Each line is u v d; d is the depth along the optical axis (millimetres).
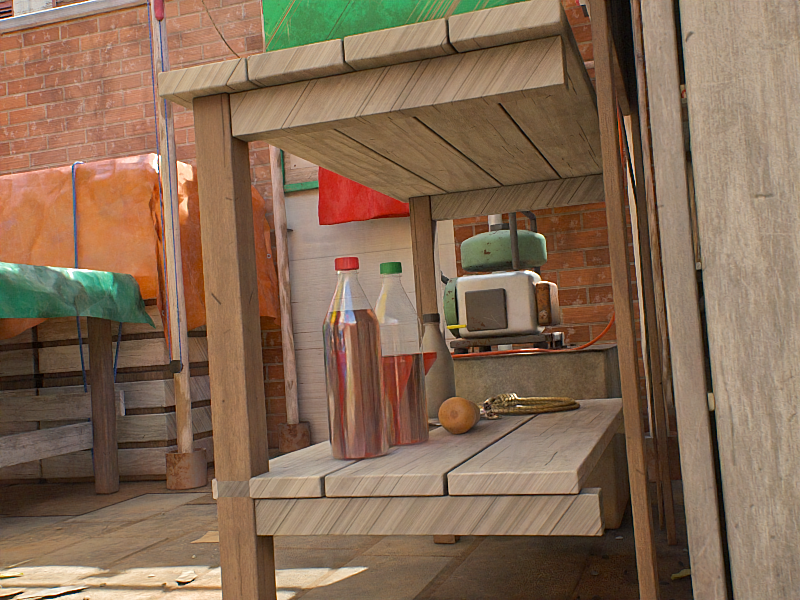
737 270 582
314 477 1020
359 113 1019
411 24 969
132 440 3251
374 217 3770
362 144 1409
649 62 608
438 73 990
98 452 3001
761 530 574
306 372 3964
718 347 585
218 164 1070
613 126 924
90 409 3087
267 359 4027
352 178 1674
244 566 1044
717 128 589
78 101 4389
